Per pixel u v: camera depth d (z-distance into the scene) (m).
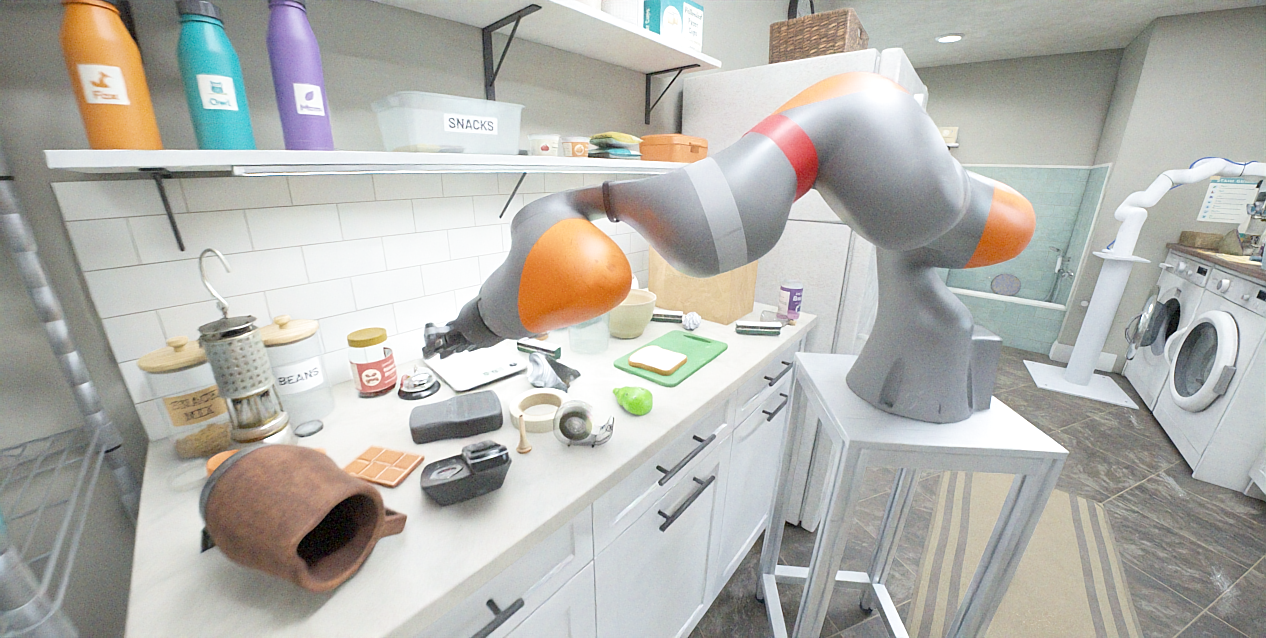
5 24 0.444
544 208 0.481
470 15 0.838
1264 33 2.024
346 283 0.815
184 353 0.572
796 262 1.325
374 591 0.408
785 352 1.208
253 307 0.705
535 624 0.575
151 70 0.554
